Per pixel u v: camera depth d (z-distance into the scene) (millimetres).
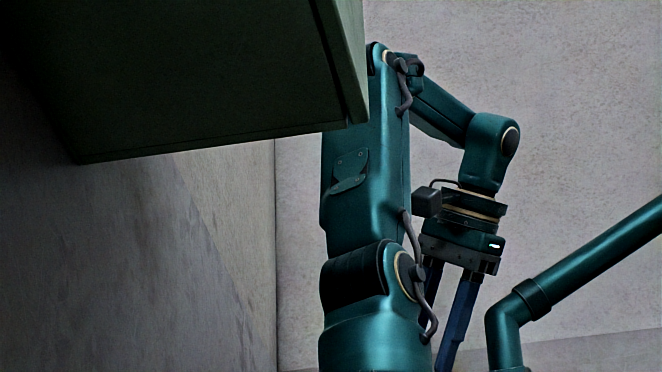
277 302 1745
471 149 1448
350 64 968
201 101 993
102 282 1071
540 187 1767
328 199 1214
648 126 1788
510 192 1771
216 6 913
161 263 1244
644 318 1642
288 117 1011
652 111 1800
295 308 1735
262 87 982
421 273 1161
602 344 1632
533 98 1845
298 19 926
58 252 983
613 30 1883
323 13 925
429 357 1130
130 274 1146
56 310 963
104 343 1056
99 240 1078
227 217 1538
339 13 929
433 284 1473
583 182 1760
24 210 928
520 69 1875
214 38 939
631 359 1615
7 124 919
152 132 1020
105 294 1075
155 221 1243
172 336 1247
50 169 989
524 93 1852
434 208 1390
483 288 1703
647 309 1647
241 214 1613
